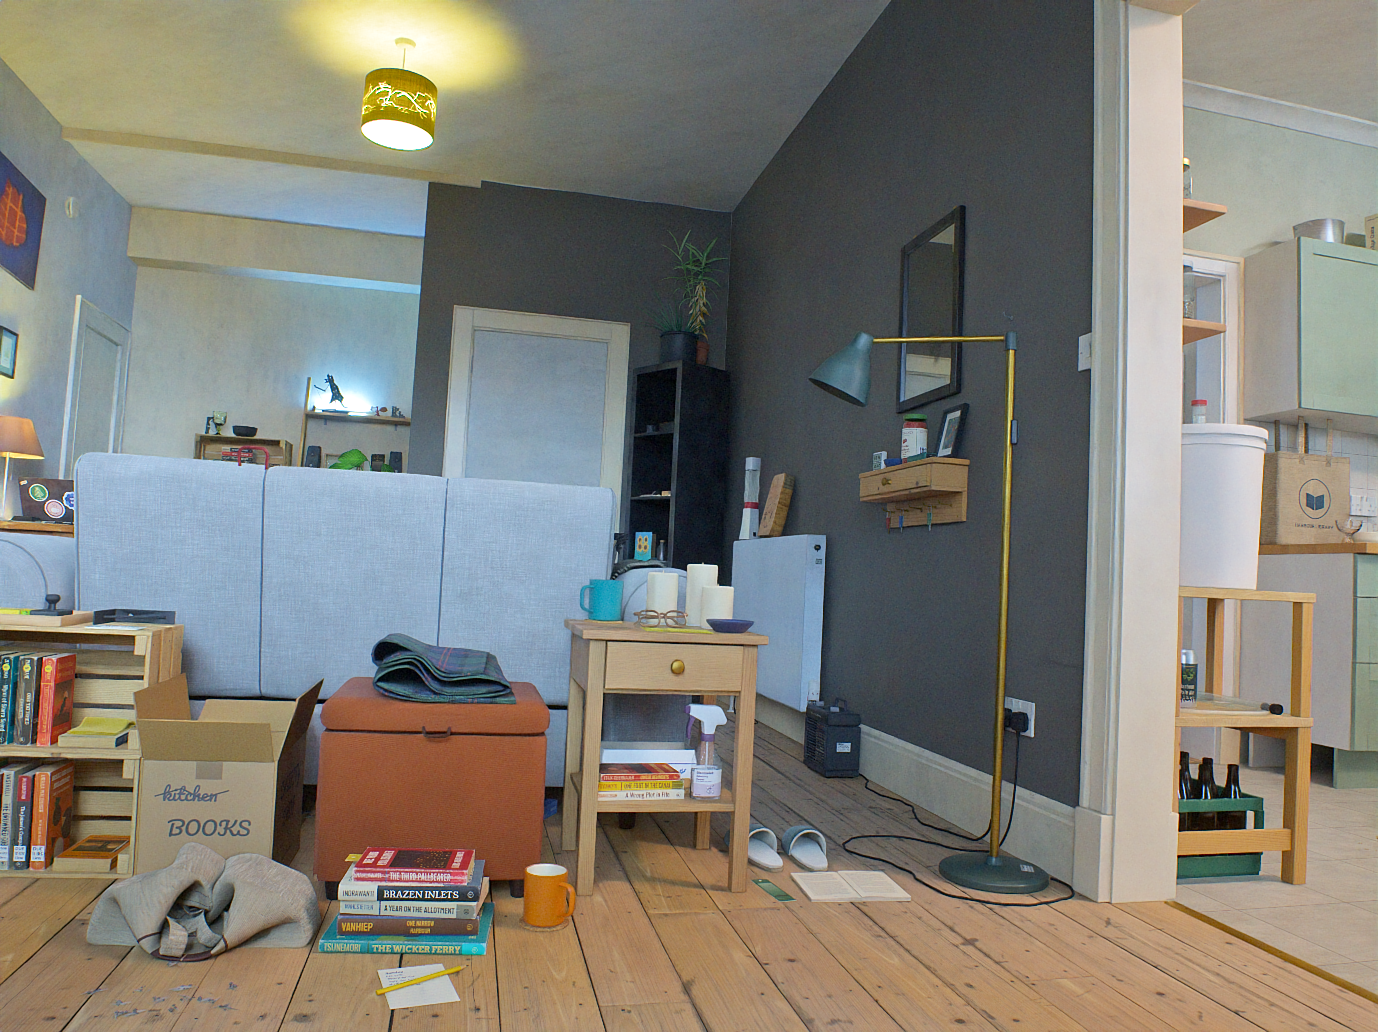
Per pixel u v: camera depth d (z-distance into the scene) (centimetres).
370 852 176.0
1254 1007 155.3
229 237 618.6
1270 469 392.0
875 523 346.2
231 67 430.7
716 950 172.5
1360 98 403.7
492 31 392.2
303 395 645.3
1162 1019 150.2
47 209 487.5
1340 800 326.7
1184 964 173.6
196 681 238.1
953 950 177.3
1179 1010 153.7
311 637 241.7
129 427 619.8
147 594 231.6
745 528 479.0
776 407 469.8
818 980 161.3
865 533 354.4
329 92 451.0
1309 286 378.6
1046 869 229.1
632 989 154.2
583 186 550.9
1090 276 230.3
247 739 181.5
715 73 419.7
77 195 522.7
